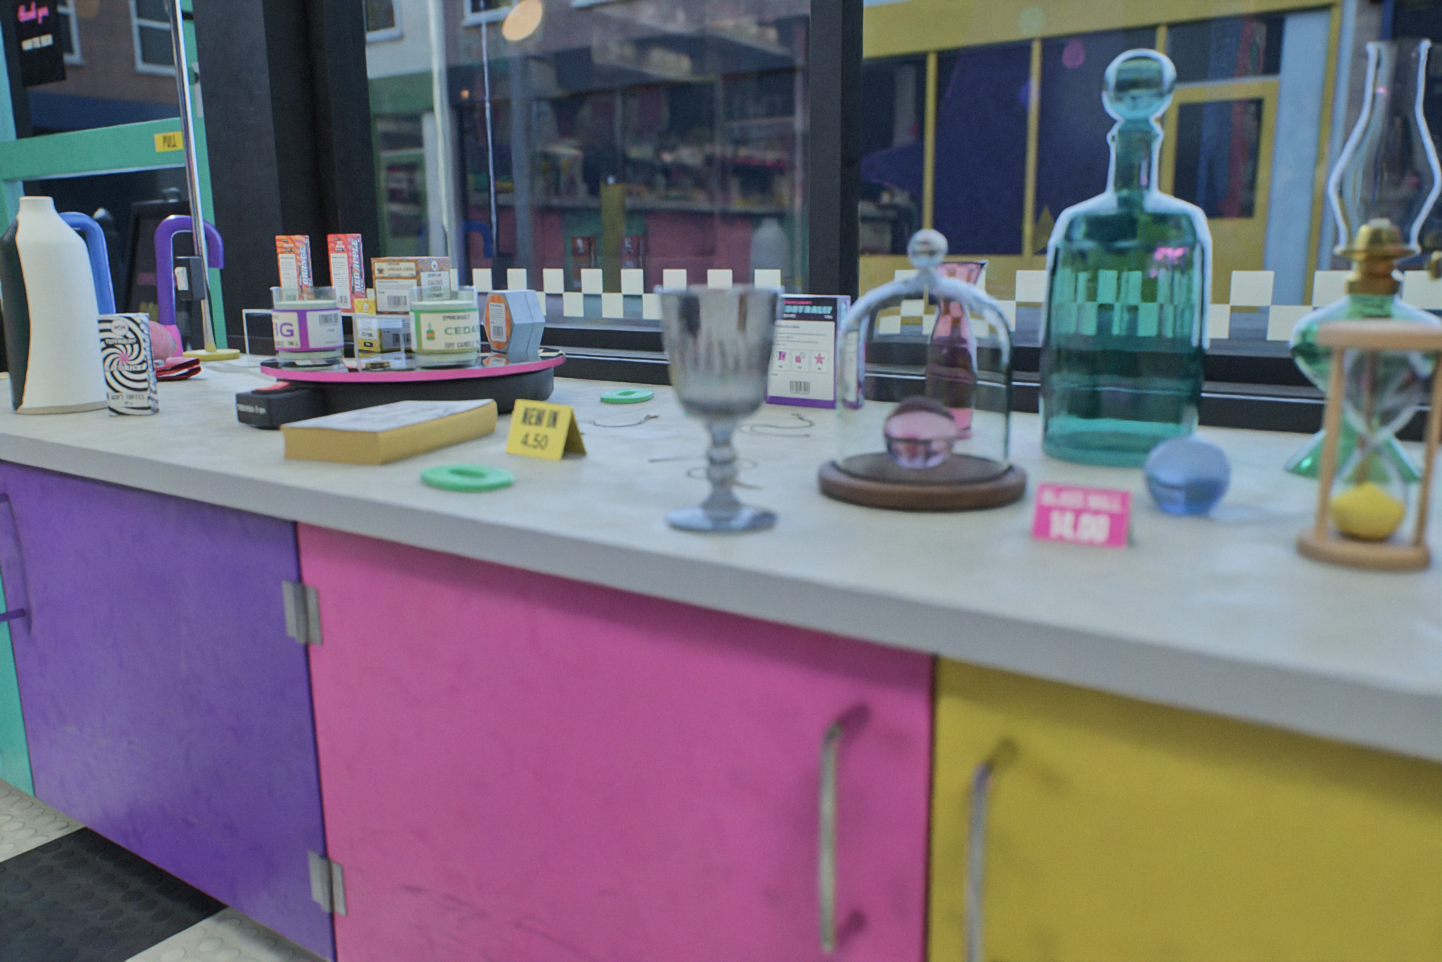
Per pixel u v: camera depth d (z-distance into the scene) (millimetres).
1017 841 574
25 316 1227
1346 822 482
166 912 1165
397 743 863
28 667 1225
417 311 1148
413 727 848
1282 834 498
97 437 1089
